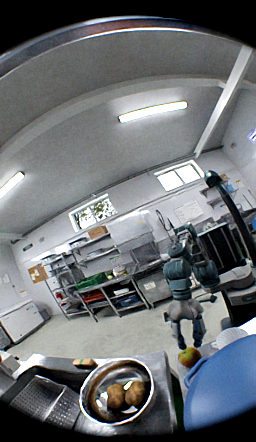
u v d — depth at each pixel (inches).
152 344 37.86
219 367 3.55
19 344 47.08
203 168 103.50
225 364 3.54
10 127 29.50
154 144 81.49
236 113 55.74
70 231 112.12
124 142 71.74
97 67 19.97
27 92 18.83
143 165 101.56
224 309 40.31
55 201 98.54
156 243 100.88
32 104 25.47
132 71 25.65
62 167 70.93
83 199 113.92
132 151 82.09
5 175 51.70
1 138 31.37
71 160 69.16
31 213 95.89
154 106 49.81
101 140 64.06
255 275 17.55
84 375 9.48
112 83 30.81
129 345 41.09
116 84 30.88
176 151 95.93
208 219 97.58
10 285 94.57
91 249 107.63
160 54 16.65
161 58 18.94
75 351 41.61
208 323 37.33
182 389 4.57
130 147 77.74
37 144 47.45
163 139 78.67
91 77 24.35
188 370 6.90
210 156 103.82
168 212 103.19
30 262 115.04
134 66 22.84
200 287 70.21
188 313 9.76
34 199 83.63
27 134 34.21
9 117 24.58
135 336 47.10
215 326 33.65
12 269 108.37
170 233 101.26
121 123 56.70
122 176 105.98
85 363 11.32
